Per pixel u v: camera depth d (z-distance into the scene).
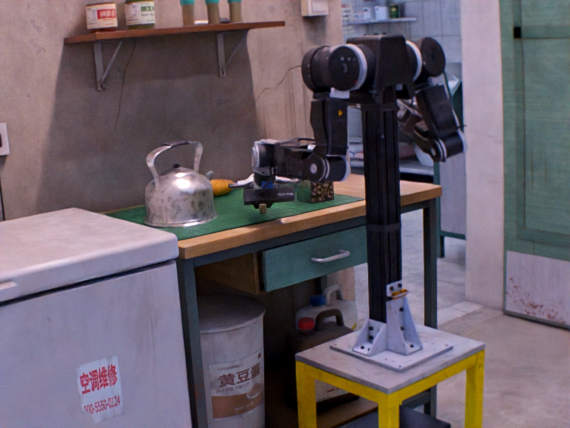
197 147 2.220
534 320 3.441
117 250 1.715
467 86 3.510
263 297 2.765
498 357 3.096
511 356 3.091
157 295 1.790
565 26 2.988
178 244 1.907
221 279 2.203
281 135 2.698
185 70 2.454
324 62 1.738
